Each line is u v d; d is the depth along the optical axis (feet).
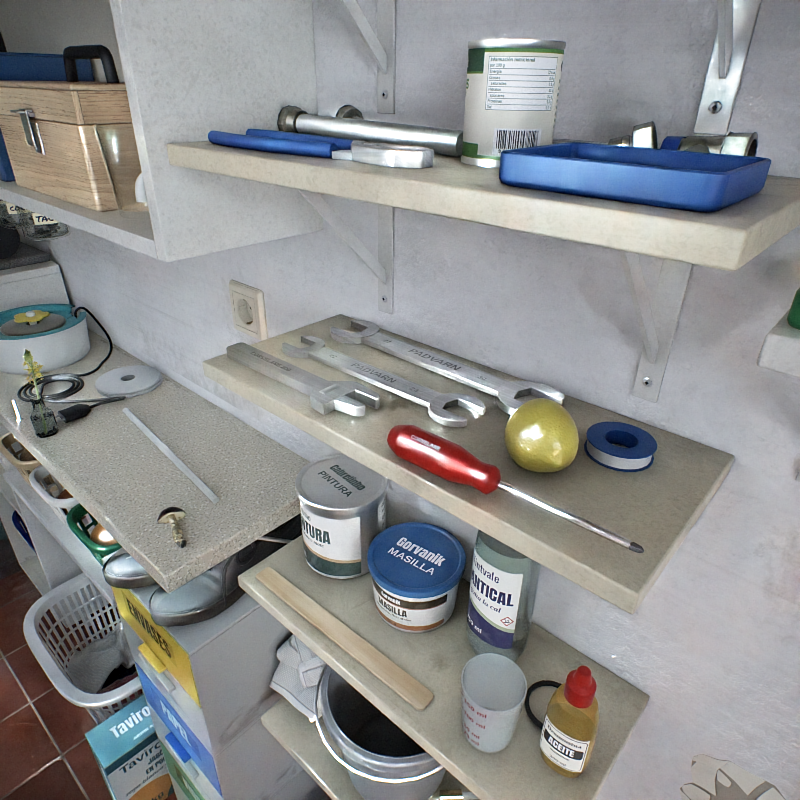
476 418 1.684
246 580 2.464
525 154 1.023
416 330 2.174
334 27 1.934
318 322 2.328
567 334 1.755
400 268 2.117
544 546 1.230
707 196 0.857
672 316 1.515
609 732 1.912
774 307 1.365
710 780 1.984
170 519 2.519
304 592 2.412
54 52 3.232
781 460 1.474
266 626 2.978
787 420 1.432
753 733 1.811
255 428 3.294
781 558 1.561
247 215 2.040
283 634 3.111
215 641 2.727
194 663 2.670
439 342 2.117
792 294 1.332
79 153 2.180
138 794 4.068
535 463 1.379
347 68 1.958
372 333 2.170
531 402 1.431
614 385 1.711
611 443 1.576
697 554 1.724
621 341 1.648
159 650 2.981
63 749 4.596
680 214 0.866
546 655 2.165
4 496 5.439
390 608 2.197
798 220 1.052
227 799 3.230
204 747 3.077
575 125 1.523
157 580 2.380
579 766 1.733
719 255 0.812
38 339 3.732
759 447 1.499
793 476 1.468
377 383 1.838
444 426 1.642
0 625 5.618
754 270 1.366
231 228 2.009
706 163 1.090
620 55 1.395
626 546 1.160
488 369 1.973
